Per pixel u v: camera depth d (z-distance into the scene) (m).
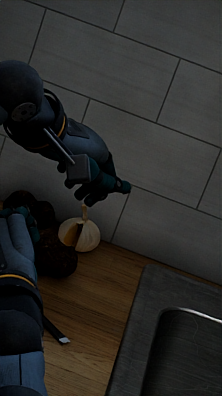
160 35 1.089
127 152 1.148
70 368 0.867
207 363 1.100
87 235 1.116
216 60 1.088
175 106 1.117
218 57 1.086
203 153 1.131
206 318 1.083
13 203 1.117
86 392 0.836
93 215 1.186
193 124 1.121
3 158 1.180
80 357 0.893
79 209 1.186
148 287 1.100
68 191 1.180
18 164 1.179
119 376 0.878
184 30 1.082
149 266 1.160
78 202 1.183
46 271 1.036
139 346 0.953
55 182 1.179
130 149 1.146
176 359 1.104
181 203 1.159
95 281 1.071
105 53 1.109
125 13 1.087
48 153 0.862
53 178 1.177
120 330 0.977
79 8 1.095
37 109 0.790
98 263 1.123
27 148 0.851
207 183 1.144
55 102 0.847
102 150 0.913
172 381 1.113
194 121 1.119
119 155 1.151
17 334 0.689
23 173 1.182
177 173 1.146
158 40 1.092
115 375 0.877
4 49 1.128
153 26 1.087
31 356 0.680
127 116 1.131
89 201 0.979
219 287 1.184
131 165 1.153
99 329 0.963
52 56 1.121
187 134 1.126
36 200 1.137
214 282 1.189
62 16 1.102
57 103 0.832
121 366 0.897
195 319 1.086
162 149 1.138
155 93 1.115
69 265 1.021
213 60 1.089
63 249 1.033
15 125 0.808
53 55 1.120
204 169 1.138
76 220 1.131
